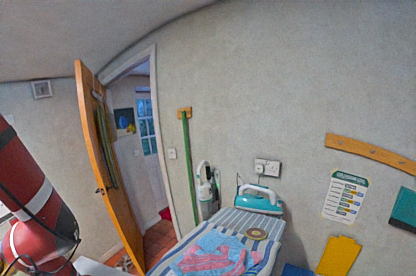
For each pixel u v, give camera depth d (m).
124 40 0.436
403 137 0.459
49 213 0.202
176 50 0.552
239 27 0.392
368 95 0.430
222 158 0.971
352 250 0.914
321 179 0.803
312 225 0.994
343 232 0.921
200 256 0.592
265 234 0.721
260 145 0.829
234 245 0.651
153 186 2.422
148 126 1.886
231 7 0.302
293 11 0.260
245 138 0.835
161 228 2.333
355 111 0.513
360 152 0.611
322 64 0.426
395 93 0.350
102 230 1.641
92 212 1.454
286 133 0.732
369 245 0.880
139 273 1.527
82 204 1.310
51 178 0.889
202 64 0.601
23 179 0.120
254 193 1.037
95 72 0.688
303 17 0.271
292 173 0.855
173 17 0.357
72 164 1.048
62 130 0.787
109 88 0.923
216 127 0.851
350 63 0.363
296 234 1.086
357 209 0.799
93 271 0.576
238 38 0.445
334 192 0.809
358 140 0.583
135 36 0.437
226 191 1.115
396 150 0.517
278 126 0.724
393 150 0.526
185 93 0.758
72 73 0.513
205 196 1.019
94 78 0.575
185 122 0.860
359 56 0.317
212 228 0.769
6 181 0.091
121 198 1.451
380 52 0.253
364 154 0.606
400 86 0.313
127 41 0.460
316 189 0.849
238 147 0.886
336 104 0.534
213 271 0.545
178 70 0.655
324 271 1.082
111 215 1.078
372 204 0.740
